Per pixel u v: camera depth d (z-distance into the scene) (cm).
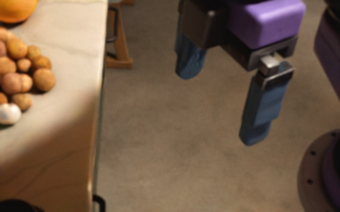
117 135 197.6
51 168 69.2
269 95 50.0
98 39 86.5
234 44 48.5
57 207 65.4
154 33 237.8
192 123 204.4
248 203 182.5
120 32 210.3
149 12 247.4
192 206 179.9
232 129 204.1
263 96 49.5
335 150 59.8
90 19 89.7
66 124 74.2
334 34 61.5
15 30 86.4
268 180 189.6
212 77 222.1
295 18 47.3
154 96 212.2
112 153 191.9
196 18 47.8
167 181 185.8
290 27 47.7
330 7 62.3
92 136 73.3
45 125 73.8
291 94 219.2
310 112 213.4
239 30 47.3
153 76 219.7
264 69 48.1
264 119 51.9
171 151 194.7
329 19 62.3
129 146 194.6
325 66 64.0
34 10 86.5
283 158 196.7
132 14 245.4
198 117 206.7
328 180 58.5
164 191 183.0
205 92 216.0
